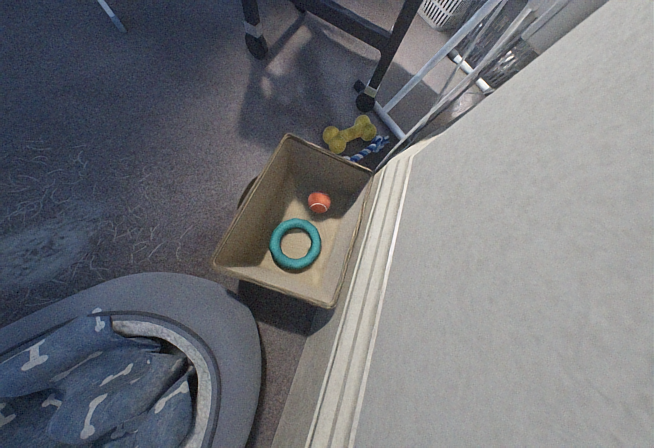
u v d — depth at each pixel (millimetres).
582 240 76
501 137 136
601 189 77
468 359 98
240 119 468
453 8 789
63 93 385
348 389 177
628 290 62
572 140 94
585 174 84
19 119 351
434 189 189
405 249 194
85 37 436
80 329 210
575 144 92
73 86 394
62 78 394
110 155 370
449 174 176
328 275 333
